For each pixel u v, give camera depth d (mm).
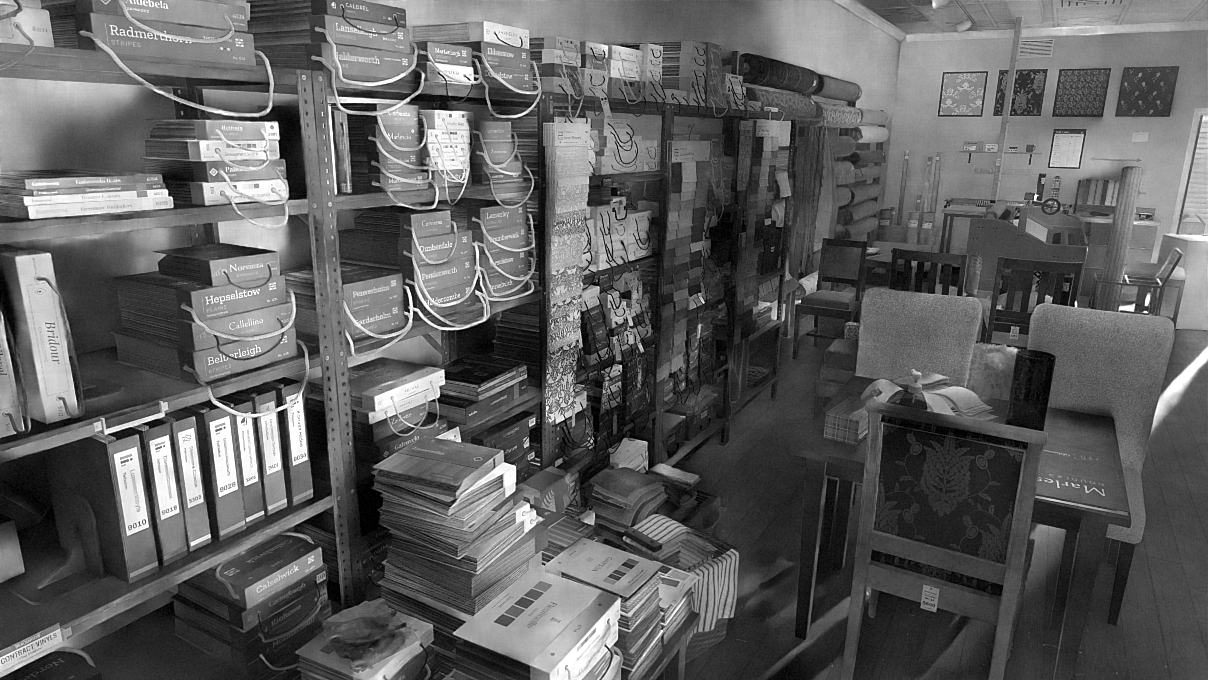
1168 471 4195
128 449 1484
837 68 7406
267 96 2194
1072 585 2254
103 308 1890
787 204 4781
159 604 2127
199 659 1843
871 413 2197
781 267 5016
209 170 1534
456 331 3060
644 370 3420
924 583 2318
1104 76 8858
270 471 1791
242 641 1773
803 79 5796
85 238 1832
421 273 2101
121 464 1477
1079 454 2474
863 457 2461
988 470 2110
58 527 1640
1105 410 3098
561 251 2529
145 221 1422
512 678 1586
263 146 1631
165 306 1596
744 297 4184
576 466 2967
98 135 1825
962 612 2277
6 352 1286
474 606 1845
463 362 2638
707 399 4267
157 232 1978
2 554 1518
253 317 1669
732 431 4657
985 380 3679
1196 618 2908
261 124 1622
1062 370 3169
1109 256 5872
